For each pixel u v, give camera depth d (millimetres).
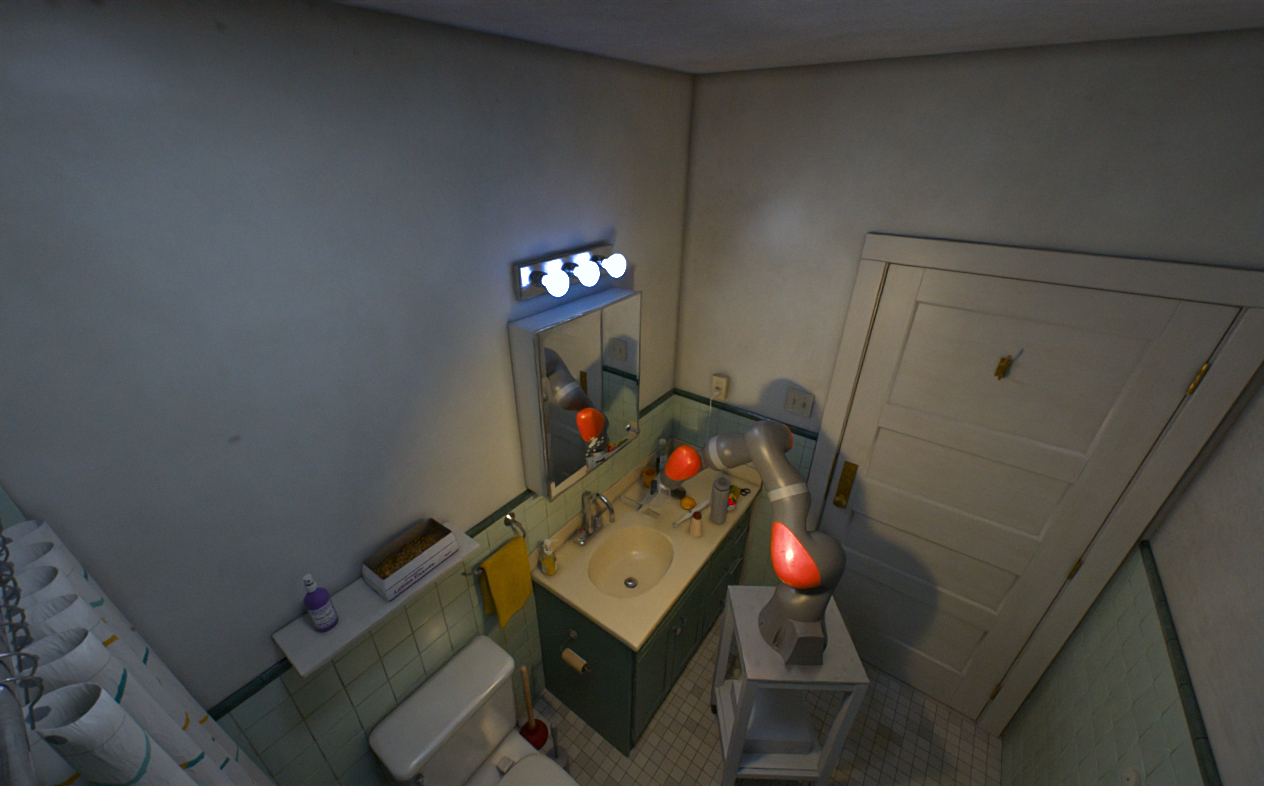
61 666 566
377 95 1026
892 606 2294
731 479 2512
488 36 1185
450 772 1603
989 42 1278
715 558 2249
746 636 1723
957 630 2140
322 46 925
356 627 1200
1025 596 1901
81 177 733
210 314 907
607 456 1965
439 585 1586
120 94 740
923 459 1950
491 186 1315
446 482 1494
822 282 1915
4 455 753
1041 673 1956
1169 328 1385
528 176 1405
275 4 853
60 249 737
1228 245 1262
